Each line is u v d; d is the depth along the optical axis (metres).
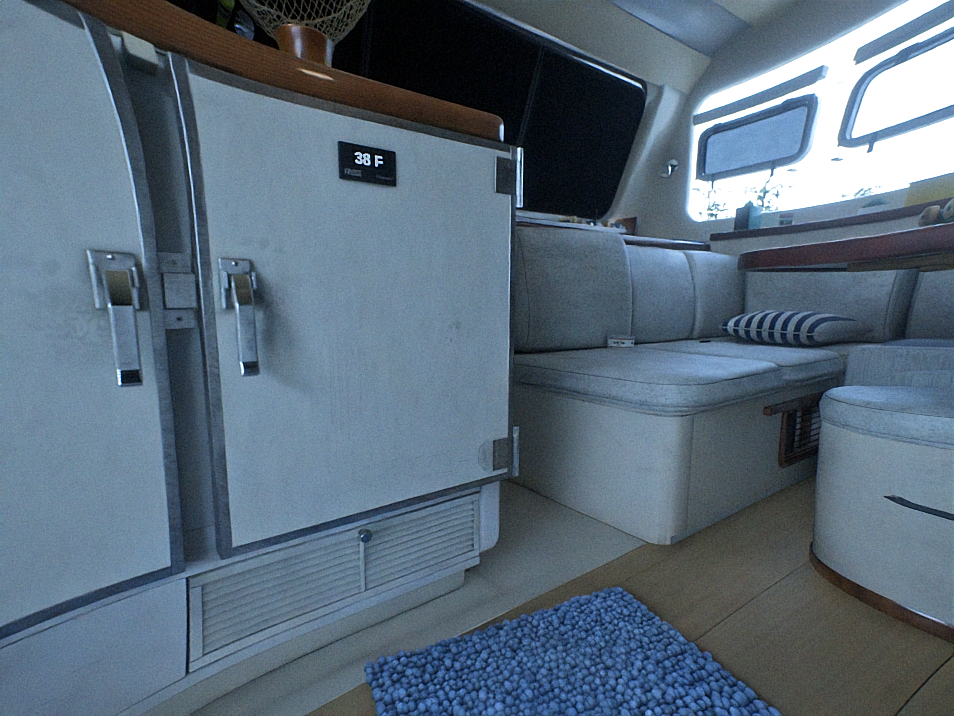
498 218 0.886
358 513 0.789
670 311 2.072
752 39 2.671
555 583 1.080
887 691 0.868
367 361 0.768
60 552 0.583
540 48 2.325
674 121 2.958
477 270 0.872
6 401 0.544
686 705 0.763
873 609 1.049
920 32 2.235
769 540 1.284
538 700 0.759
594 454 1.381
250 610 0.756
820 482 1.136
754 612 0.998
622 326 1.784
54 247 0.547
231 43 0.642
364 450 0.783
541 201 2.765
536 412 1.550
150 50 0.580
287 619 0.788
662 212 3.107
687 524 1.291
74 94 0.550
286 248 0.678
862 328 1.957
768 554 1.215
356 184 0.726
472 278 0.868
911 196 2.102
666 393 1.188
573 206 2.917
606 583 1.086
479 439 0.920
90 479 0.585
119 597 0.654
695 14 2.532
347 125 0.708
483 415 0.919
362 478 0.787
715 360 1.441
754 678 0.840
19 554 0.568
